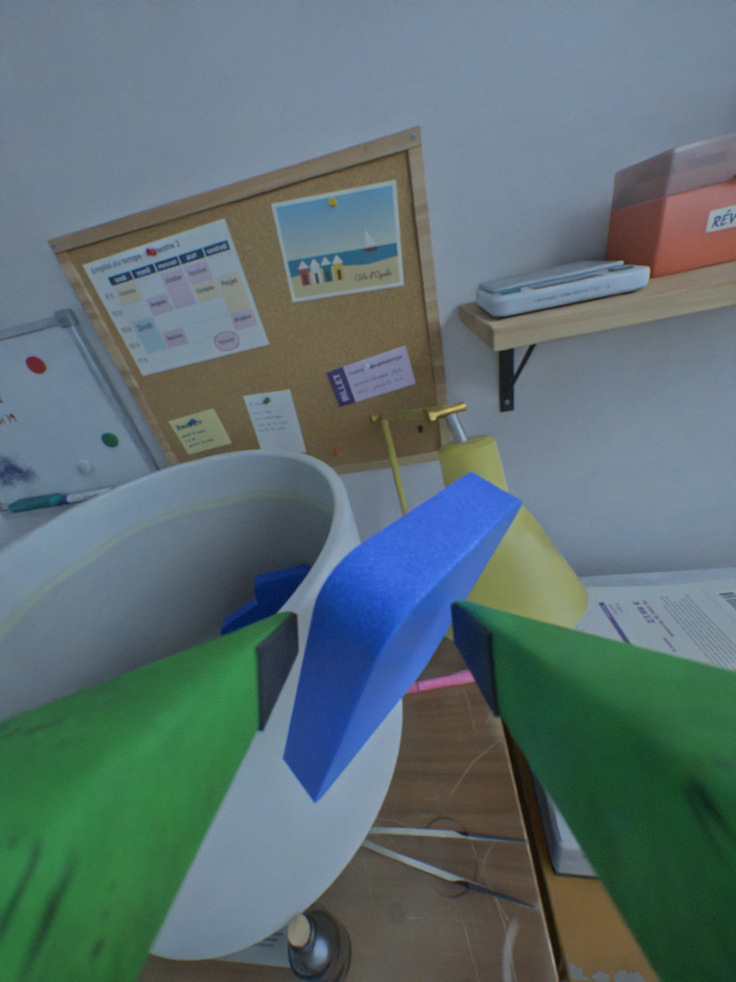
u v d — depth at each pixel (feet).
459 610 0.296
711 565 2.191
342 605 0.249
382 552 0.269
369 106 1.265
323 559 0.773
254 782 0.677
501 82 1.210
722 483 1.905
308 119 1.294
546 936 1.006
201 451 2.003
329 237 1.436
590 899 1.331
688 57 1.150
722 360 1.598
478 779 1.331
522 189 1.348
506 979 0.960
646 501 1.996
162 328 1.670
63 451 2.087
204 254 1.501
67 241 1.503
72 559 1.303
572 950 1.246
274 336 1.652
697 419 1.741
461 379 1.729
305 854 0.855
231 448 1.978
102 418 1.954
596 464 1.904
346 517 0.901
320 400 1.795
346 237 1.432
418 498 2.104
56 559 1.259
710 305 0.912
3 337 1.751
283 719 0.687
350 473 2.051
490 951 1.003
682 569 2.225
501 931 1.028
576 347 1.616
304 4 1.155
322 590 0.259
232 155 1.363
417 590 0.247
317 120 1.294
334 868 0.961
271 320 1.617
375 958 1.034
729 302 0.906
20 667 1.119
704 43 1.133
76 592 1.317
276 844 0.776
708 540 2.099
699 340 1.564
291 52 1.212
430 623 0.344
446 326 1.613
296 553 1.656
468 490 0.366
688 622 1.636
